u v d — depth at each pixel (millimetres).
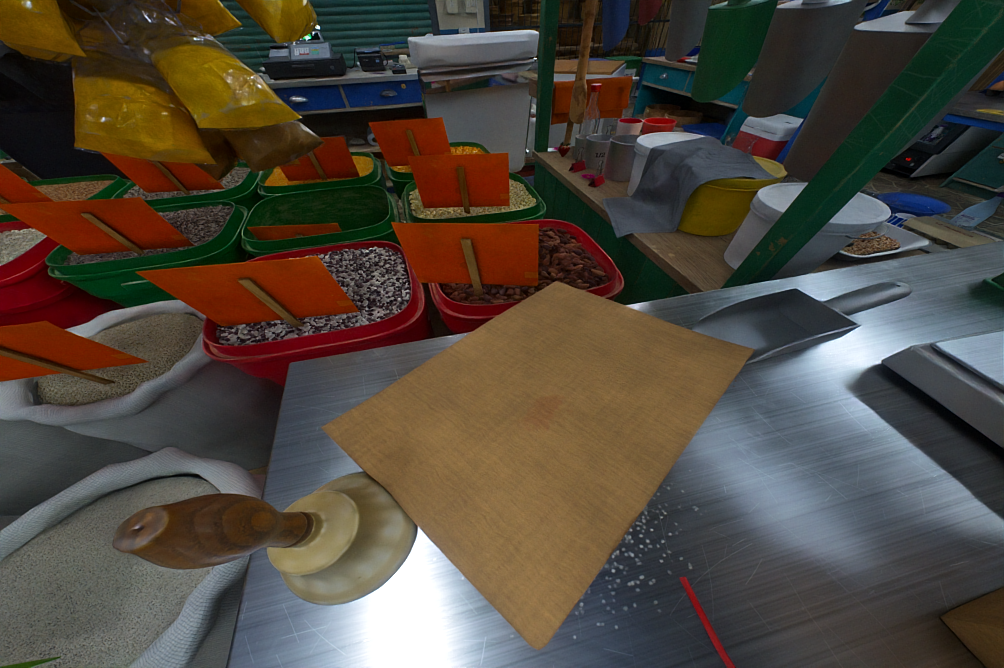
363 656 172
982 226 2075
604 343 320
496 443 248
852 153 357
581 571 192
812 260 572
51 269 730
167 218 864
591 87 1043
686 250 714
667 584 190
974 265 402
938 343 262
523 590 186
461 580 194
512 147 1727
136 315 700
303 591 186
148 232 705
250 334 555
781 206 542
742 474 233
